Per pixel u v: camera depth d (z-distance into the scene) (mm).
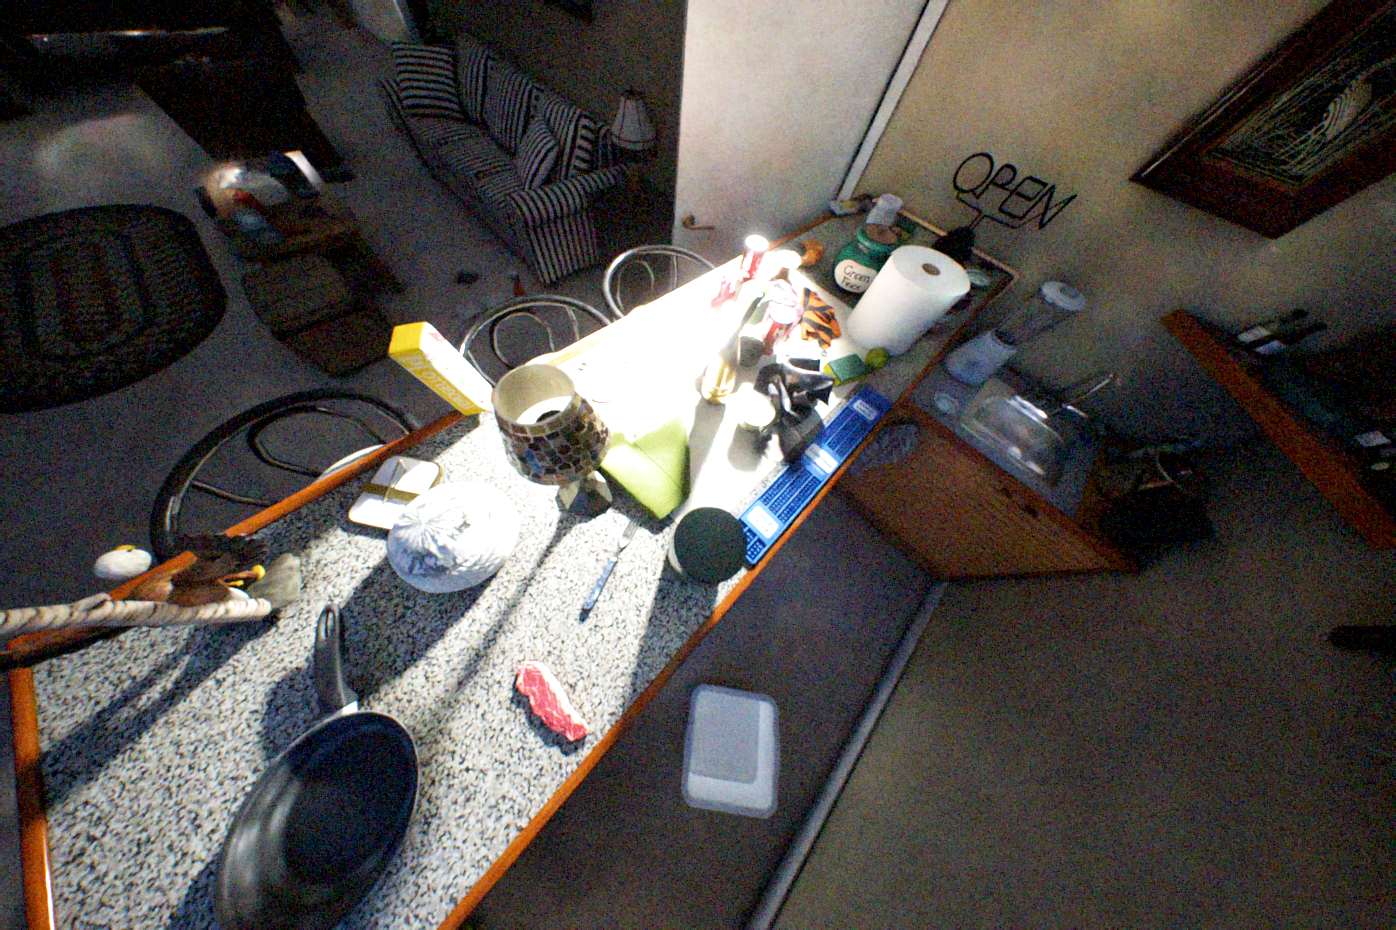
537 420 393
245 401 1715
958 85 1019
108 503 1422
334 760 410
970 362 1194
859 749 1221
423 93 2398
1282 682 622
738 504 636
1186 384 1031
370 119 3313
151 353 1786
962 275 753
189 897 352
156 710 417
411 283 2260
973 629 1254
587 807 1133
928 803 922
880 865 897
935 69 1034
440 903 368
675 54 1603
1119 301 1033
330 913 342
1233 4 689
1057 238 1052
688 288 934
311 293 1588
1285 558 747
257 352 1865
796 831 1160
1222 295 895
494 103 2266
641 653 502
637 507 612
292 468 784
